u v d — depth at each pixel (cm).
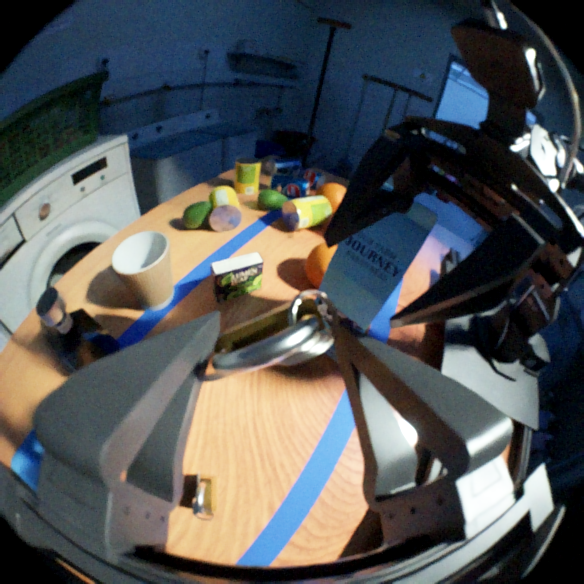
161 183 86.2
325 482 24.5
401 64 128.6
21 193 22.3
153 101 87.6
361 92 172.3
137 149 85.9
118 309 35.8
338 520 20.6
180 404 6.3
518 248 5.9
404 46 109.8
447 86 280.5
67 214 39.3
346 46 135.9
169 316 37.3
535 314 28.9
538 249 5.4
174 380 5.2
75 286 36.5
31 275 32.6
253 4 68.5
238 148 118.3
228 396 30.8
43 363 24.3
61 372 25.0
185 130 109.2
